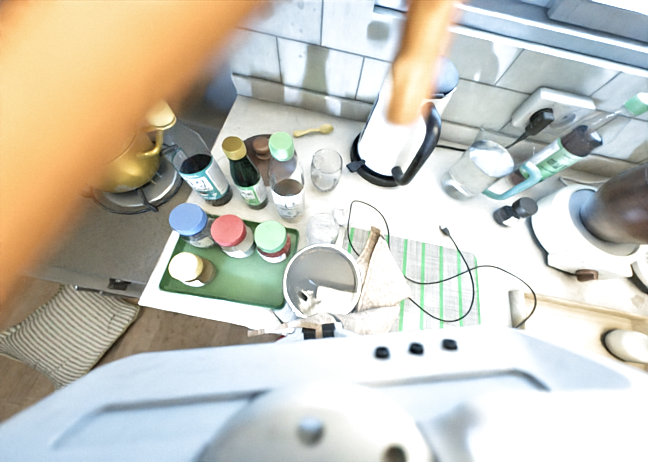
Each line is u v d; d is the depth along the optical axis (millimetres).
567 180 593
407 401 63
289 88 545
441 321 429
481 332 100
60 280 526
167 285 402
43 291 1128
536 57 407
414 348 84
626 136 509
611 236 418
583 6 374
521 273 483
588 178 603
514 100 482
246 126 553
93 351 966
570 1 372
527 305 453
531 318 444
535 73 430
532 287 474
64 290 1046
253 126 555
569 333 441
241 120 558
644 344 398
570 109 444
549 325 443
